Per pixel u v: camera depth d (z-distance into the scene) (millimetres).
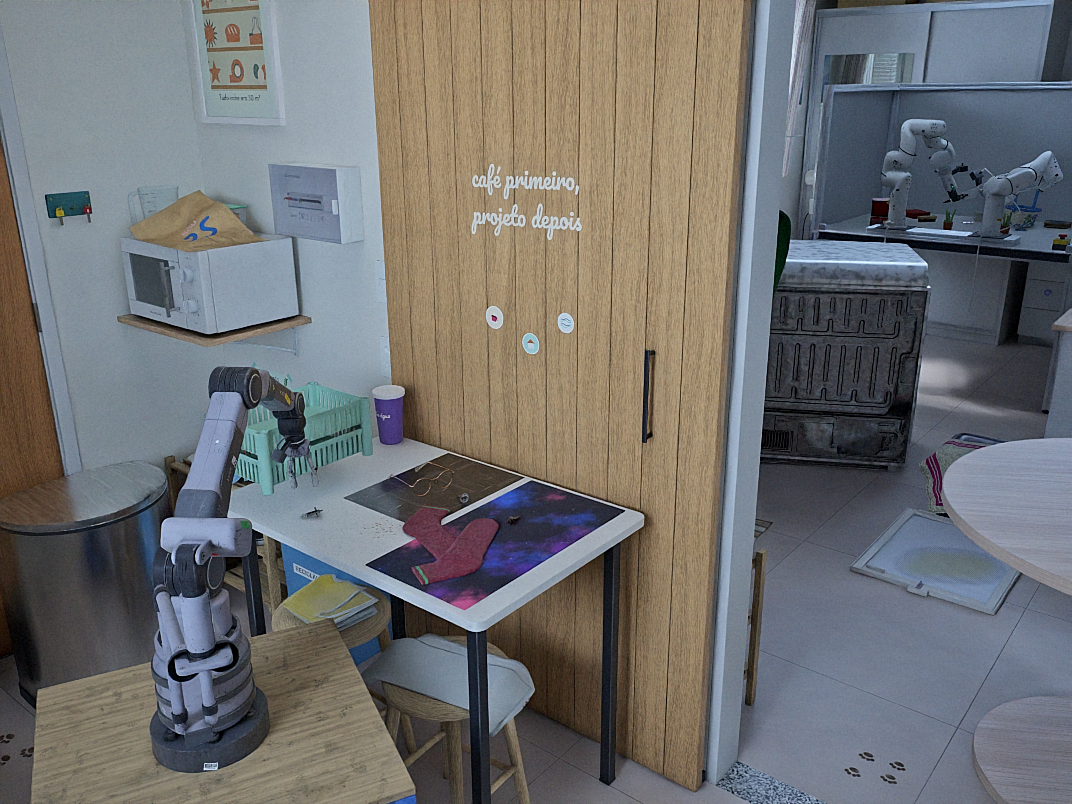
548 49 2071
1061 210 5766
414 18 2295
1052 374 5007
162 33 2966
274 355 3172
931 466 3823
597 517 2174
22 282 2785
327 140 2718
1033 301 6269
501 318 2368
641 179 2005
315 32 2633
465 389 2520
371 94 2555
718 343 1989
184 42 3028
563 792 2388
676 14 1858
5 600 2664
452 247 2414
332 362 2977
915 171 6254
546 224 2200
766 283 2048
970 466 2431
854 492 4117
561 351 2271
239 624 1657
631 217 2046
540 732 2608
